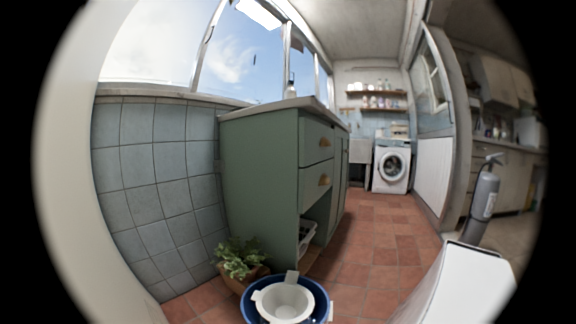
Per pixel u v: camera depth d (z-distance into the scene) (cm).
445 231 57.2
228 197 60.6
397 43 131.4
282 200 44.7
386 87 194.6
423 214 99.6
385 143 173.4
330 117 53.1
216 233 59.2
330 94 258.8
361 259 68.7
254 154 48.9
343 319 28.3
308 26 145.0
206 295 37.3
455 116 49.7
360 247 81.4
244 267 35.5
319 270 65.4
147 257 24.2
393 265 53.8
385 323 16.9
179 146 44.1
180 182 44.9
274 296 32.0
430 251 48.5
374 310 28.0
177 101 40.2
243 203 55.1
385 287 39.7
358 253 75.4
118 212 18.3
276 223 47.2
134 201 25.6
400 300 26.8
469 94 52.6
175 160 42.8
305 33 136.5
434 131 91.4
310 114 47.0
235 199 57.8
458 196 52.4
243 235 59.0
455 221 51.5
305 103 36.6
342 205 119.4
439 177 80.9
